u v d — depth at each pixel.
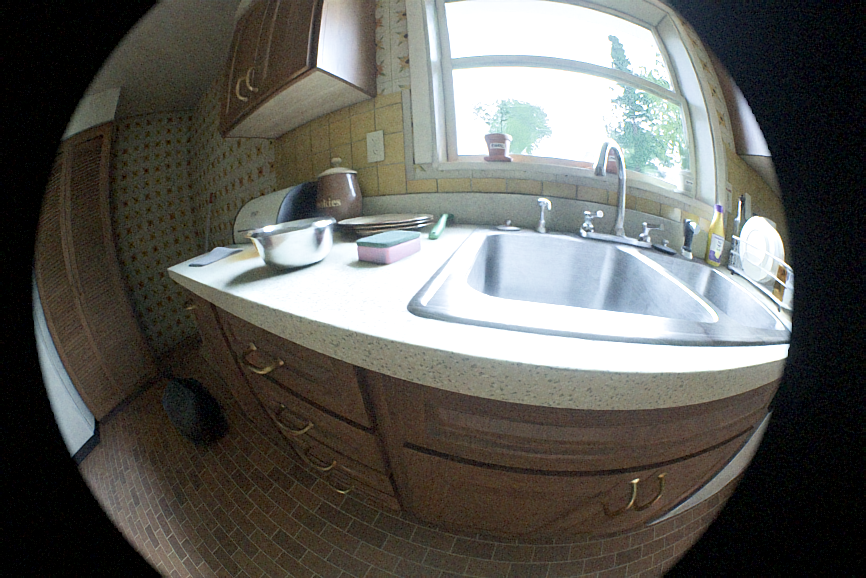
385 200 0.768
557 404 0.121
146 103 0.520
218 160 1.132
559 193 0.553
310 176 0.864
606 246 0.428
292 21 0.306
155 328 1.251
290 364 0.315
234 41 0.375
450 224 0.696
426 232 0.564
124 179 0.700
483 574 0.306
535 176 0.572
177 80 0.591
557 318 0.157
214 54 0.607
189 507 0.321
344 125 0.719
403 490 0.428
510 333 0.150
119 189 0.677
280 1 0.263
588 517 0.219
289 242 0.284
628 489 0.156
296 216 0.685
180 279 0.417
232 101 0.500
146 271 1.146
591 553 0.224
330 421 0.341
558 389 0.117
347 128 0.720
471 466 0.243
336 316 0.186
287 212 0.647
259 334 0.325
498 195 0.621
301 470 0.722
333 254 0.400
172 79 0.535
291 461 0.756
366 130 0.700
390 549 0.435
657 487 0.132
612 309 0.426
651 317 0.134
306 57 0.355
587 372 0.106
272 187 0.990
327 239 0.334
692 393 0.068
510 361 0.125
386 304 0.204
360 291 0.234
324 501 0.602
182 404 0.607
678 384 0.075
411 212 0.749
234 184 1.126
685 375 0.071
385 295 0.222
